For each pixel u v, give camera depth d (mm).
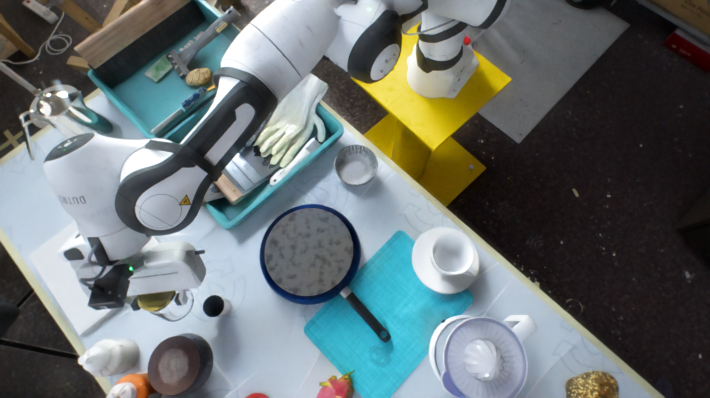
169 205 485
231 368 801
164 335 826
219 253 884
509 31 1981
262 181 925
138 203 470
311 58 565
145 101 1024
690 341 1469
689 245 1594
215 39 1089
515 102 1838
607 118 1803
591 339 805
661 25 1981
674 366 1441
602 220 1637
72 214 528
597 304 1522
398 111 1087
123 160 541
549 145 1761
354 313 830
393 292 844
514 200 1675
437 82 1048
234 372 798
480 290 845
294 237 862
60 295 838
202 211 919
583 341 806
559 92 1852
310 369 797
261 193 929
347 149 928
